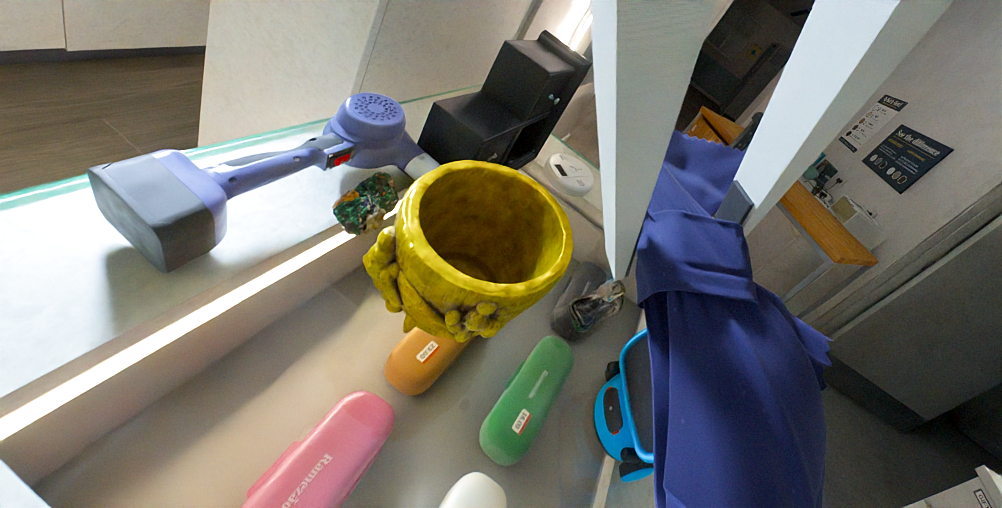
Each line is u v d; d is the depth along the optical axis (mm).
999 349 1929
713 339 91
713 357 88
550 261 351
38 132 895
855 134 3183
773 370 90
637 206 89
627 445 325
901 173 2338
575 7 1141
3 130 848
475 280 262
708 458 81
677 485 82
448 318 248
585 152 2776
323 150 353
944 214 1851
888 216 2207
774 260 2221
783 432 83
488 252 411
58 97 985
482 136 446
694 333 92
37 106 935
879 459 1930
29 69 986
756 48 8396
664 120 69
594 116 3475
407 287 263
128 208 224
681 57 59
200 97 1272
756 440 81
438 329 280
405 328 299
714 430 82
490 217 402
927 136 2361
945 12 3162
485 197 389
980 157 1892
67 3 960
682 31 56
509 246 407
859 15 75
